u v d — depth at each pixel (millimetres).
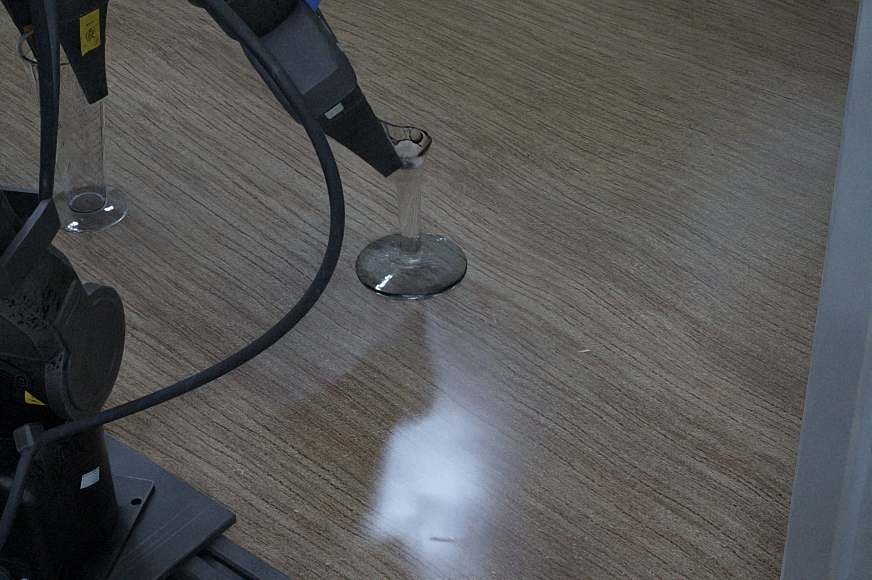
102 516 908
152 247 1171
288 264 1155
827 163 1228
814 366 443
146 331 1108
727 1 1392
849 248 417
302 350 1091
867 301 422
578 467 1012
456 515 985
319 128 711
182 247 1170
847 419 444
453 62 1333
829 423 449
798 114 1273
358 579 952
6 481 840
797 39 1349
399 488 1002
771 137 1252
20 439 842
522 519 982
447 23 1375
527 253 1159
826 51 1335
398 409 1050
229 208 1202
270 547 970
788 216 1184
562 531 975
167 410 1053
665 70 1320
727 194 1203
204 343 1098
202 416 1049
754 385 1060
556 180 1219
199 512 940
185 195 1214
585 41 1352
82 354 832
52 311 801
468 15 1383
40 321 796
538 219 1186
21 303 788
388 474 1010
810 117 1270
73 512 887
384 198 1207
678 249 1159
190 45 1358
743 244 1162
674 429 1033
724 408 1046
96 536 909
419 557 963
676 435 1030
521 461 1016
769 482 1000
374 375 1073
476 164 1234
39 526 853
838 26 1362
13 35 1374
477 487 1001
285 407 1053
